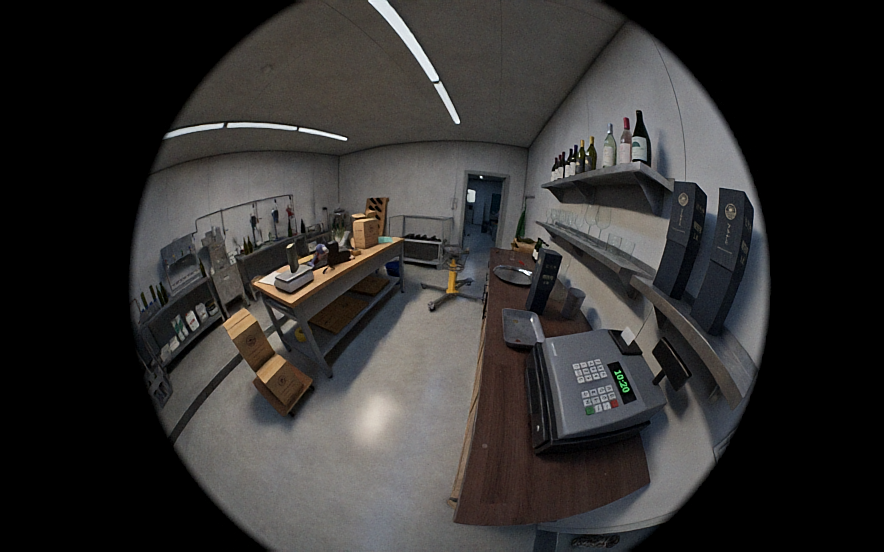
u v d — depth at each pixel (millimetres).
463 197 3822
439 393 1382
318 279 1214
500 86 1109
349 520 311
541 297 862
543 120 1644
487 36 417
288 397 870
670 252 253
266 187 2101
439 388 1428
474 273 3771
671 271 251
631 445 217
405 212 4265
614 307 674
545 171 1992
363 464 733
